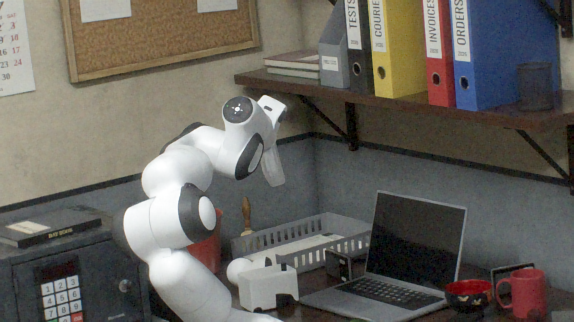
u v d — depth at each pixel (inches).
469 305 141.06
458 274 156.30
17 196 157.69
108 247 149.24
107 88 162.26
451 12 137.71
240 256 168.67
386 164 168.33
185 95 167.99
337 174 176.24
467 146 156.69
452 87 140.74
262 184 175.41
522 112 135.24
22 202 158.07
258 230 175.86
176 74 167.00
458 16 137.01
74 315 147.37
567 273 148.36
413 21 147.55
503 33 138.47
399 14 146.38
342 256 156.46
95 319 149.36
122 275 150.53
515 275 143.17
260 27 172.66
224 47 169.24
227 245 173.61
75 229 149.44
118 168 164.21
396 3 146.00
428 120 160.95
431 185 162.67
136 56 163.29
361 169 172.27
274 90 163.51
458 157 158.19
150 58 164.32
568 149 143.60
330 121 169.34
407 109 145.70
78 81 159.41
